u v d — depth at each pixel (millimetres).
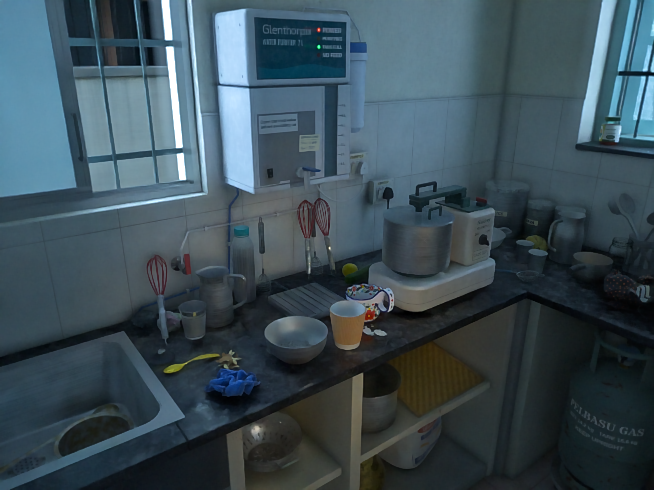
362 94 1728
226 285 1509
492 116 2356
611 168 2044
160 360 1348
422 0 1920
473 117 2277
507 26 2253
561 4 2079
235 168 1535
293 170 1529
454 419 2144
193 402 1195
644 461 1738
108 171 3268
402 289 1582
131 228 1493
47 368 1371
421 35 1967
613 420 1705
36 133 1334
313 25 1430
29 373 1347
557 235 1994
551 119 2204
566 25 2080
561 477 1977
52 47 1299
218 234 1672
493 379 1926
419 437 1975
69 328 1467
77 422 1286
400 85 1974
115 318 1542
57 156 1379
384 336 1480
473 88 2234
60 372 1394
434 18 1982
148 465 1033
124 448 1054
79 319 1477
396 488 1931
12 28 1241
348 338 1390
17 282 1351
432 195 1615
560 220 1964
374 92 1907
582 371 1844
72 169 1410
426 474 1996
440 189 1680
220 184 1625
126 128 3260
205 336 1480
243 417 1150
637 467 1745
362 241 2079
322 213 1911
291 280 1854
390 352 1405
